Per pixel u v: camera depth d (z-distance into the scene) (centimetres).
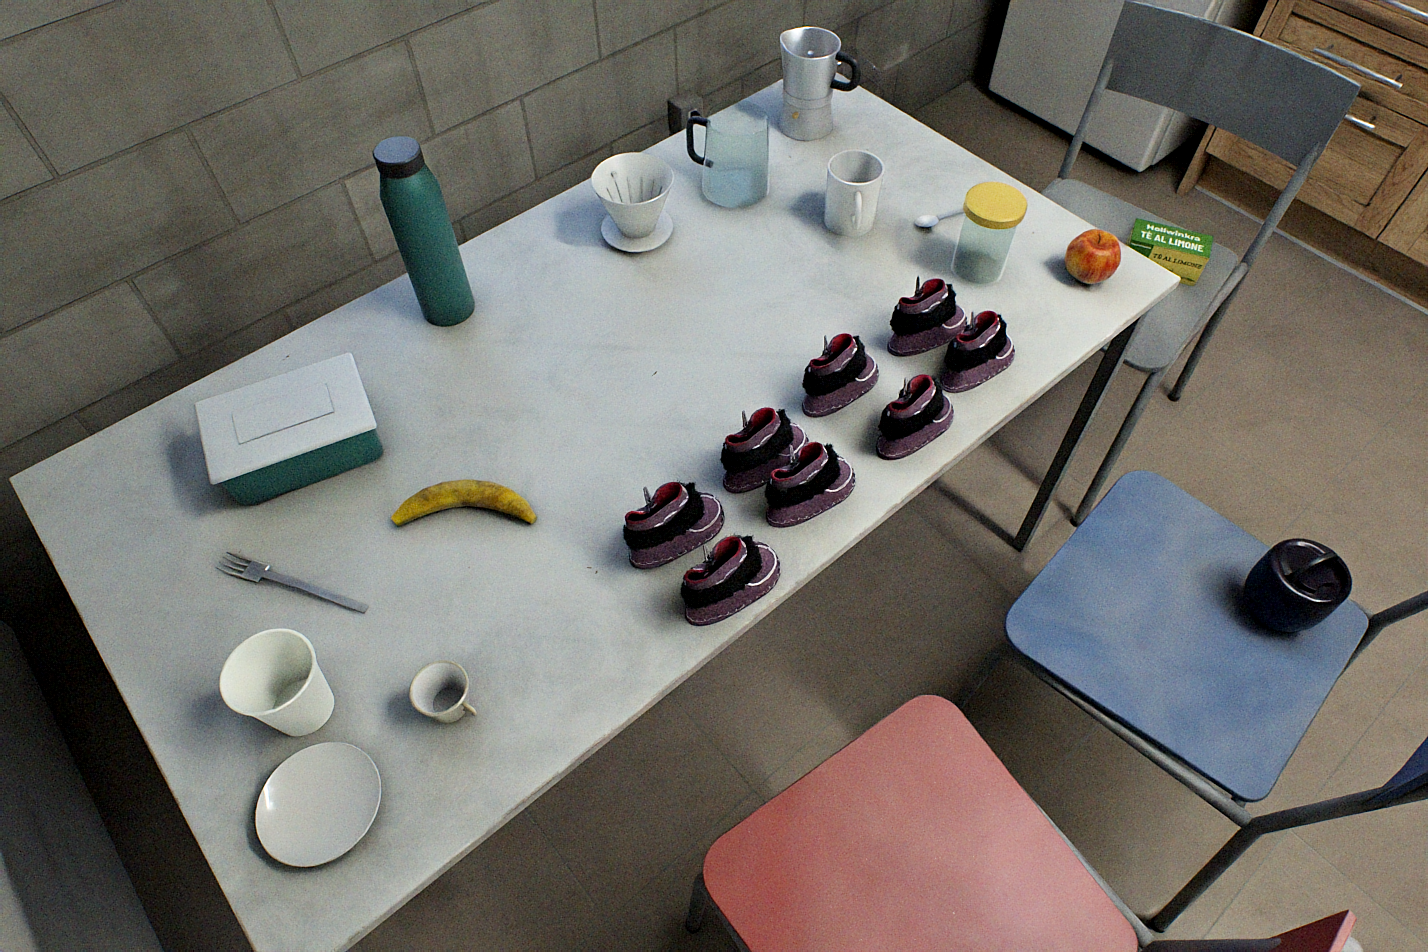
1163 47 171.0
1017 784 121.6
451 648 101.8
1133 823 163.2
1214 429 213.2
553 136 199.1
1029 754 170.4
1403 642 182.5
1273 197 247.5
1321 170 229.0
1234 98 169.1
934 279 121.9
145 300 162.5
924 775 122.4
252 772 94.1
